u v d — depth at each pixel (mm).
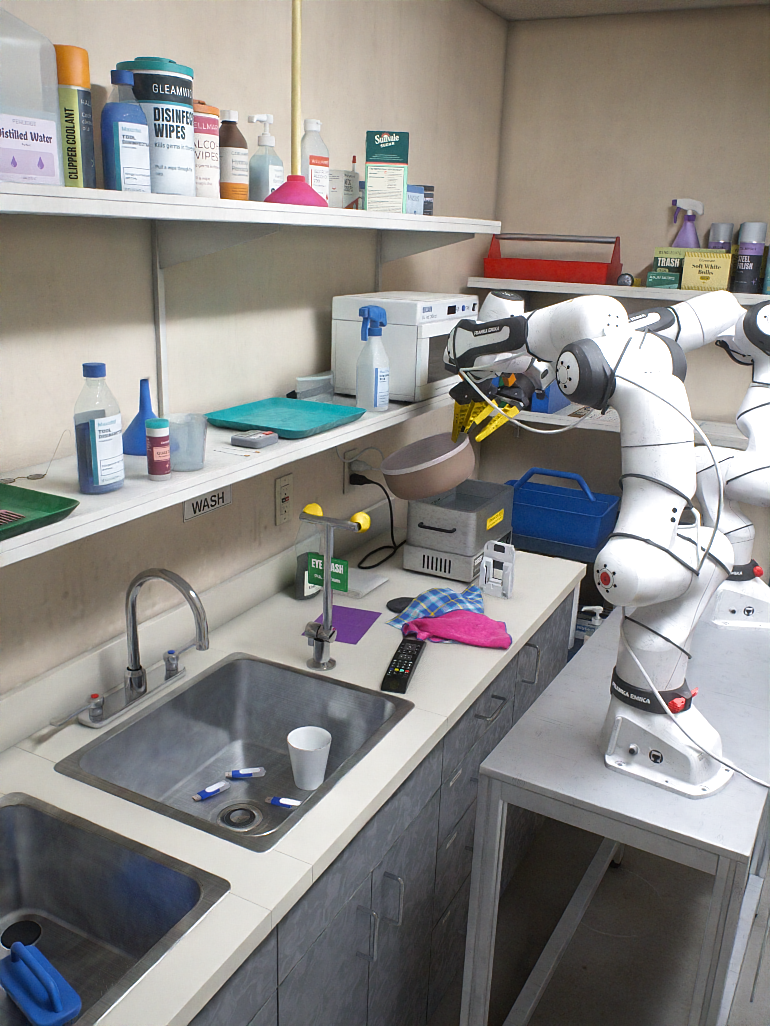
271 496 2074
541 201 2915
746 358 2019
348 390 2087
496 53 2773
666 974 2208
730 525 1970
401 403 2050
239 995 1154
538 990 1975
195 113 1462
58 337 1437
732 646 1910
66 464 1431
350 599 2116
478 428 3196
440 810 1747
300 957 1298
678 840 1303
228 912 1133
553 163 2867
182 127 1362
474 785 1921
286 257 1962
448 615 2002
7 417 1375
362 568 2306
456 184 2678
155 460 1344
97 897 1292
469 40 2587
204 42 1616
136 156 1289
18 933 1285
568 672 1768
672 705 1396
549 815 1407
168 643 1795
